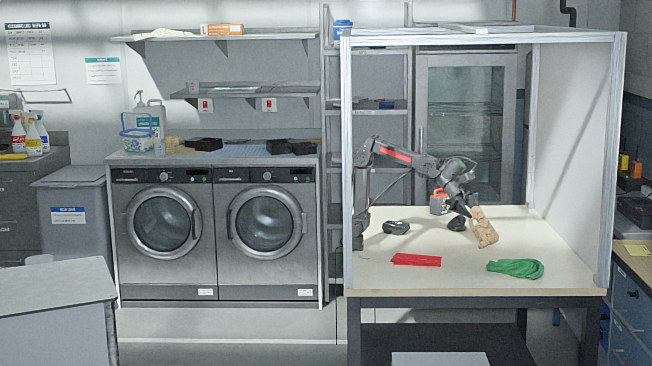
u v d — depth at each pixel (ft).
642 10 13.543
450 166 8.753
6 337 7.244
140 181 14.061
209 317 14.154
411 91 13.682
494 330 11.534
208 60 15.423
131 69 15.559
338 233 16.108
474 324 11.766
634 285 8.538
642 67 13.560
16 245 14.700
